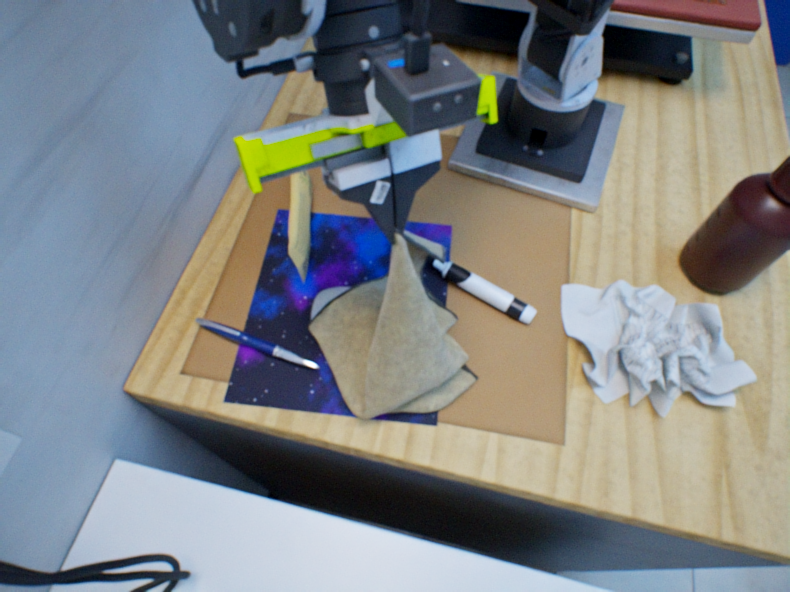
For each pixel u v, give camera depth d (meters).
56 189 0.390
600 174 0.647
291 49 0.759
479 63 0.775
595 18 0.480
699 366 0.487
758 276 0.593
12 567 0.326
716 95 0.744
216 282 0.583
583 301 0.572
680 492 0.477
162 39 0.473
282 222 0.624
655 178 0.665
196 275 0.588
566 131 0.625
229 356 0.539
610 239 0.617
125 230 0.479
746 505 0.472
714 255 0.536
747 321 0.565
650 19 0.642
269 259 0.598
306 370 0.531
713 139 0.701
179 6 0.487
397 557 0.493
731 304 0.575
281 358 0.530
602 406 0.516
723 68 0.774
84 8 0.380
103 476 0.526
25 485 0.423
